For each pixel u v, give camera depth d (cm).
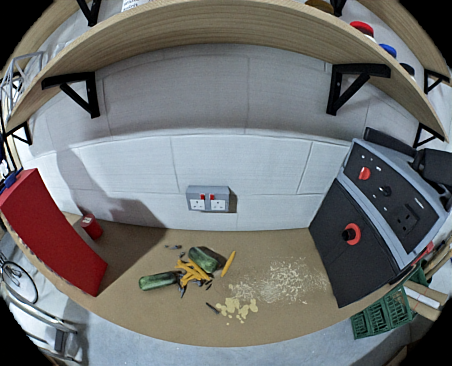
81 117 34.0
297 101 35.1
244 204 57.2
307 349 57.8
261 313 36.4
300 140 42.0
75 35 14.0
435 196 8.9
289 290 42.5
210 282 46.4
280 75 31.2
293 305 37.5
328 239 42.9
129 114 36.3
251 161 46.5
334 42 14.1
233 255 55.8
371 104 31.6
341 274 32.3
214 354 63.4
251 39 23.0
